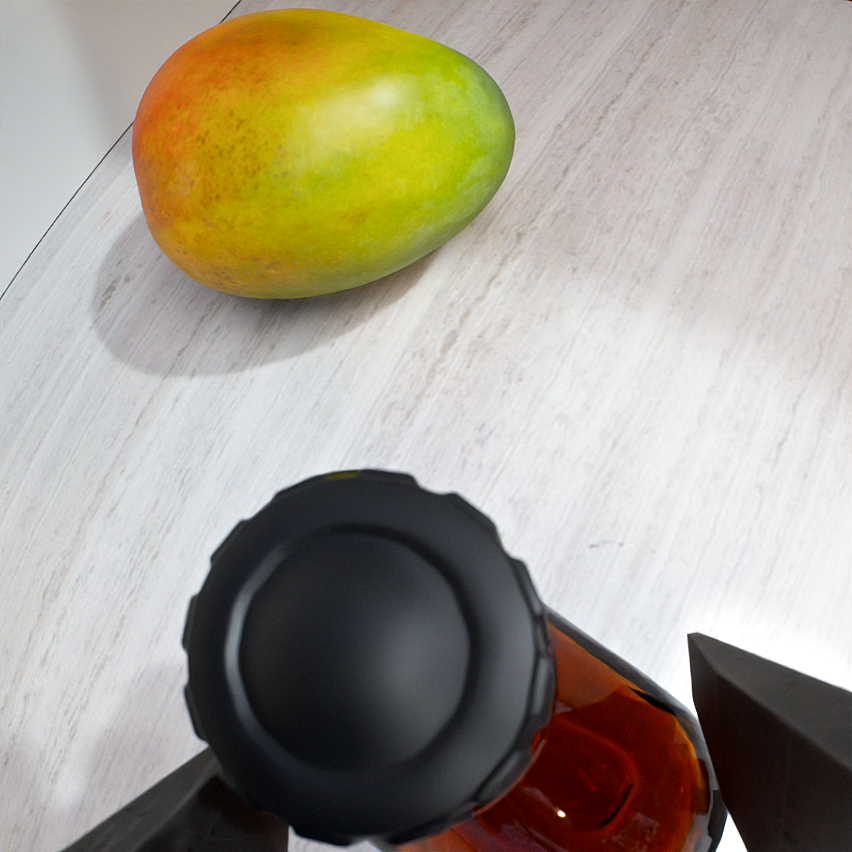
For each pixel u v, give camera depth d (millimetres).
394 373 304
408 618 61
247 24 221
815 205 305
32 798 281
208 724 62
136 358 322
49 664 293
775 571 271
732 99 324
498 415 295
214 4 369
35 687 292
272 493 298
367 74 215
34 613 299
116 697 286
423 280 313
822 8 336
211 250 242
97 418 317
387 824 59
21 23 288
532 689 61
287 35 214
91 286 337
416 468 294
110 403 318
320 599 62
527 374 298
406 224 246
